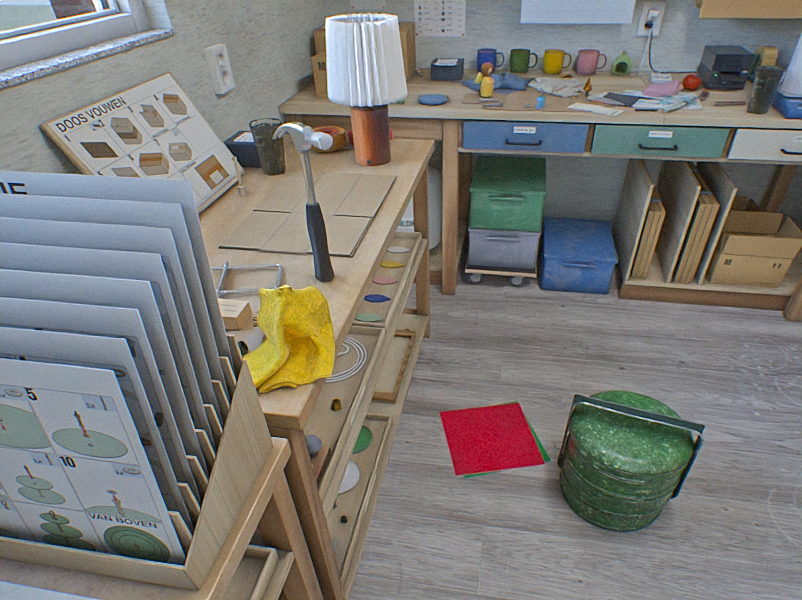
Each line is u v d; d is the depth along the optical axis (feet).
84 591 1.861
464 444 5.747
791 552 4.721
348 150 5.414
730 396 6.261
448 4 7.540
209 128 4.696
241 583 2.657
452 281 7.892
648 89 6.614
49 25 3.694
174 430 1.702
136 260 1.556
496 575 4.606
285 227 4.016
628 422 4.662
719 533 4.879
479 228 7.630
